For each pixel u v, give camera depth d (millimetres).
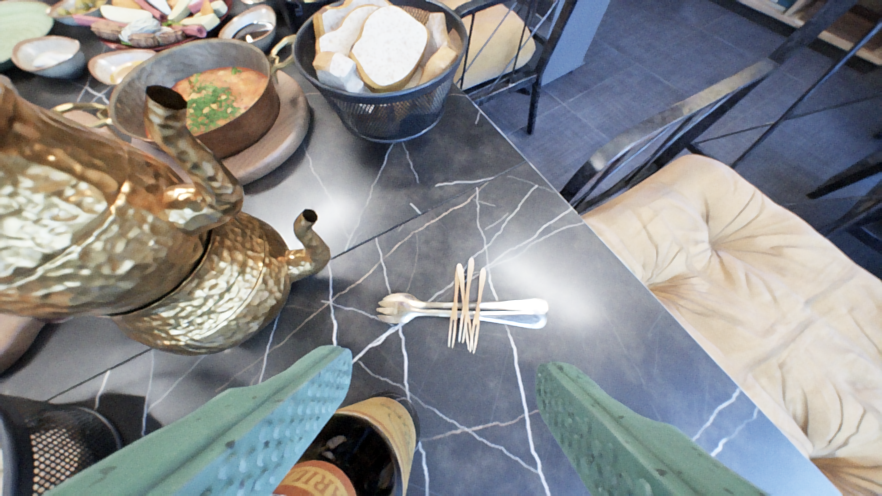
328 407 76
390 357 263
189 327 199
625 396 246
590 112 1429
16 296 123
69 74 431
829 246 563
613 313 276
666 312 275
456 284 286
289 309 284
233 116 353
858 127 1348
